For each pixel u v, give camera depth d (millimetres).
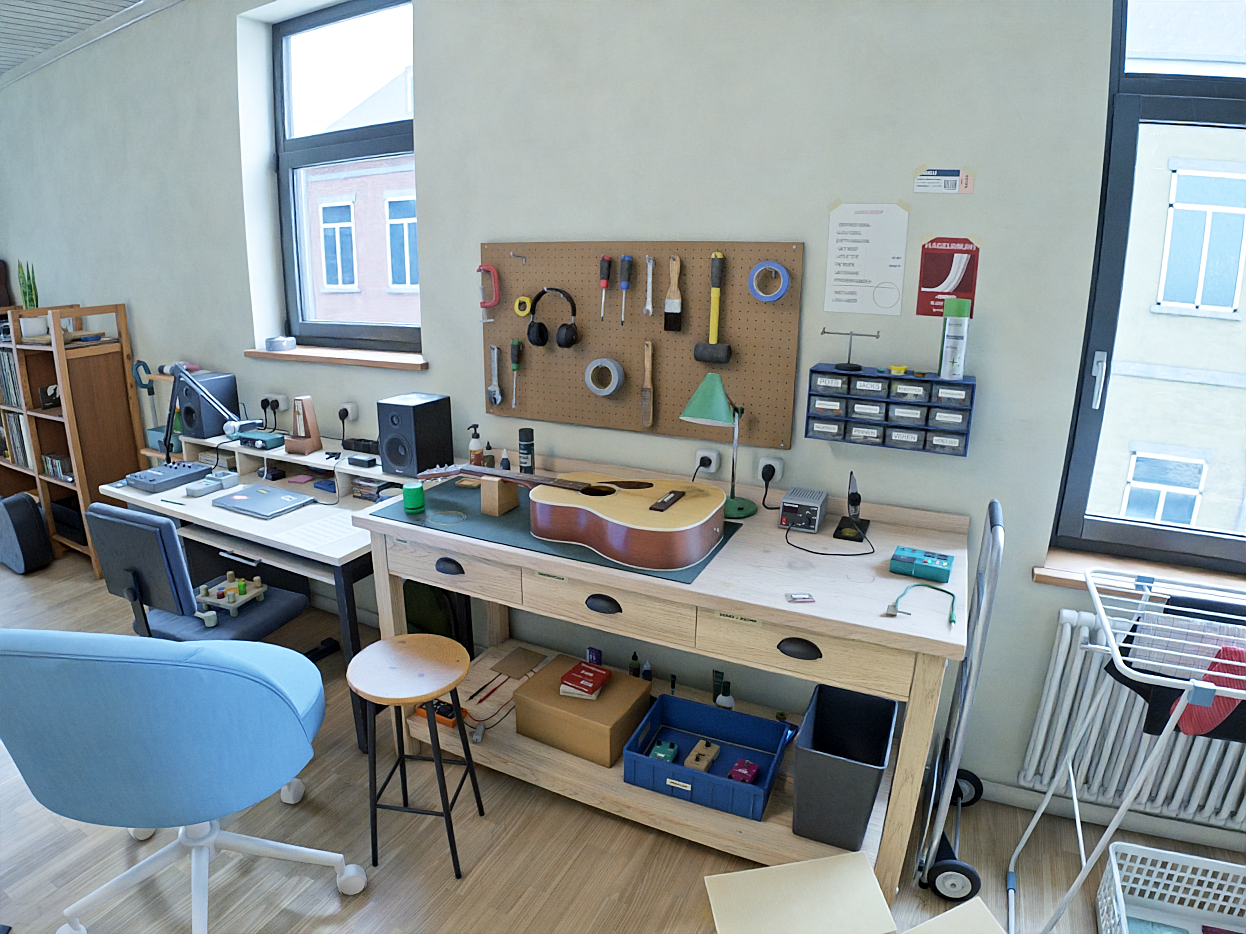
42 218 3735
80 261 3617
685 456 2272
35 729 1177
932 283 1828
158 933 1550
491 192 2348
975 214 1740
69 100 3365
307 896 1721
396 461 2416
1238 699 1204
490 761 2120
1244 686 1200
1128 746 1751
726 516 2039
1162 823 1851
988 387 1830
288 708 1473
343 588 2123
